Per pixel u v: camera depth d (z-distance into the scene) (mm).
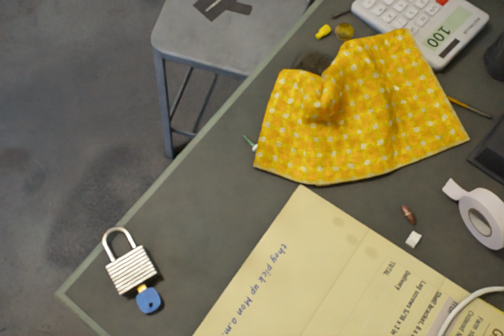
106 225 1368
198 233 582
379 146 586
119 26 1581
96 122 1473
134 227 588
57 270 1334
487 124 611
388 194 588
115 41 1563
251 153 613
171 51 958
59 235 1365
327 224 566
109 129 1464
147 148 1438
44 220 1381
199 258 573
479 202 520
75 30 1582
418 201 583
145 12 1594
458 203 581
